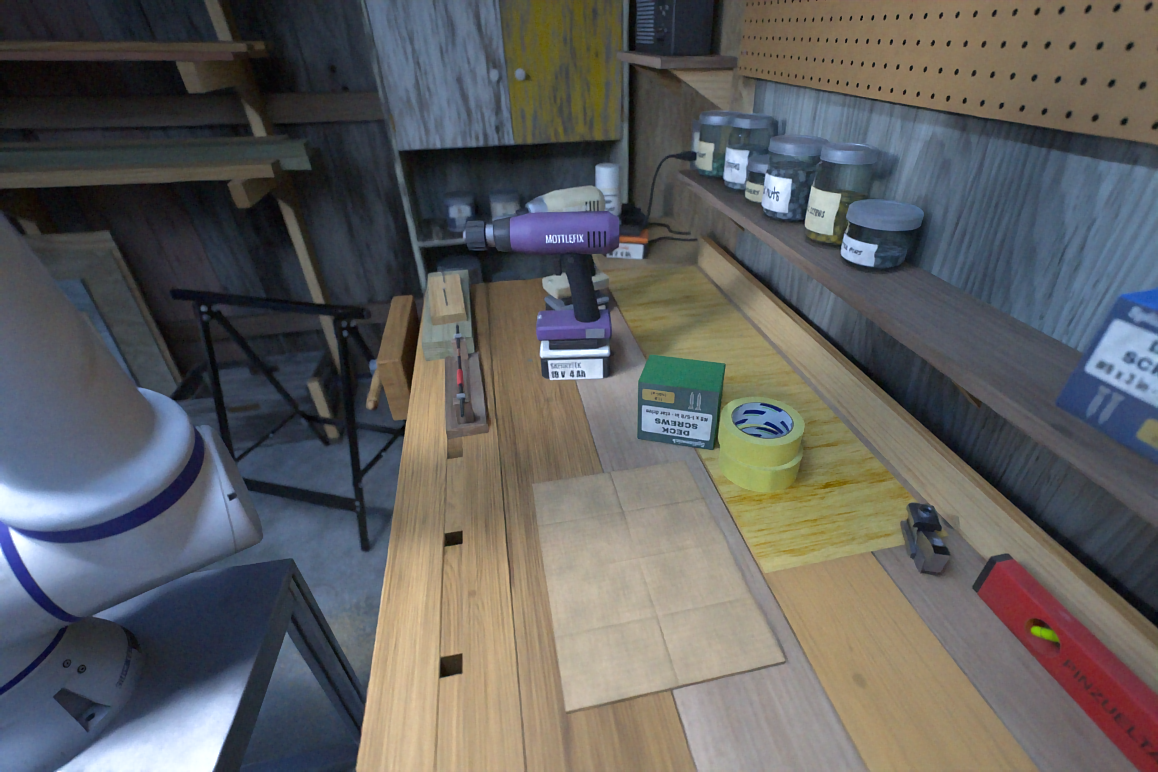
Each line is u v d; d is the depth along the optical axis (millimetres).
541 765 442
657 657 512
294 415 1961
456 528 652
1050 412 446
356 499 1661
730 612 550
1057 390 473
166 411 540
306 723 1308
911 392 764
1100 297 506
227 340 2333
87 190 1934
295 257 2202
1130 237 477
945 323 580
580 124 1842
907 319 588
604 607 557
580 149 2159
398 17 1578
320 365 2231
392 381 1005
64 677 592
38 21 1675
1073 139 512
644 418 762
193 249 2107
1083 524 550
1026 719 468
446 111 1737
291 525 1828
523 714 475
